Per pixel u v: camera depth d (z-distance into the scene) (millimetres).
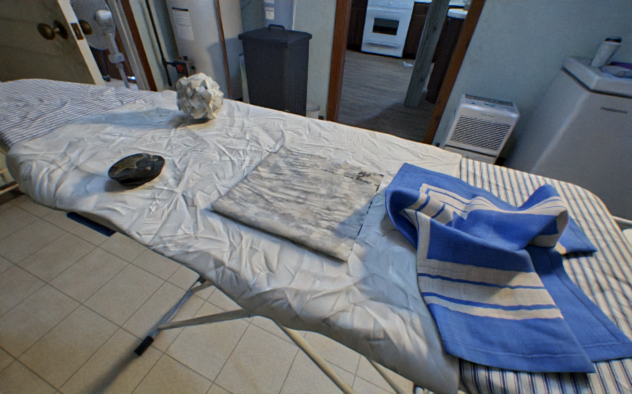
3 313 1080
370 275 277
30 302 1120
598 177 1435
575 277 292
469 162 467
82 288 1180
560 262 293
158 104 577
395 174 423
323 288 261
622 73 1204
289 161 427
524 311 251
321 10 2018
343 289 263
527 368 218
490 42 1736
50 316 1081
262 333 1078
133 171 345
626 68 1310
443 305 248
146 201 343
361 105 3046
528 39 1656
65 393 895
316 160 438
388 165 442
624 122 1267
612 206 1487
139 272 1257
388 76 4011
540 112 1680
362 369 1000
